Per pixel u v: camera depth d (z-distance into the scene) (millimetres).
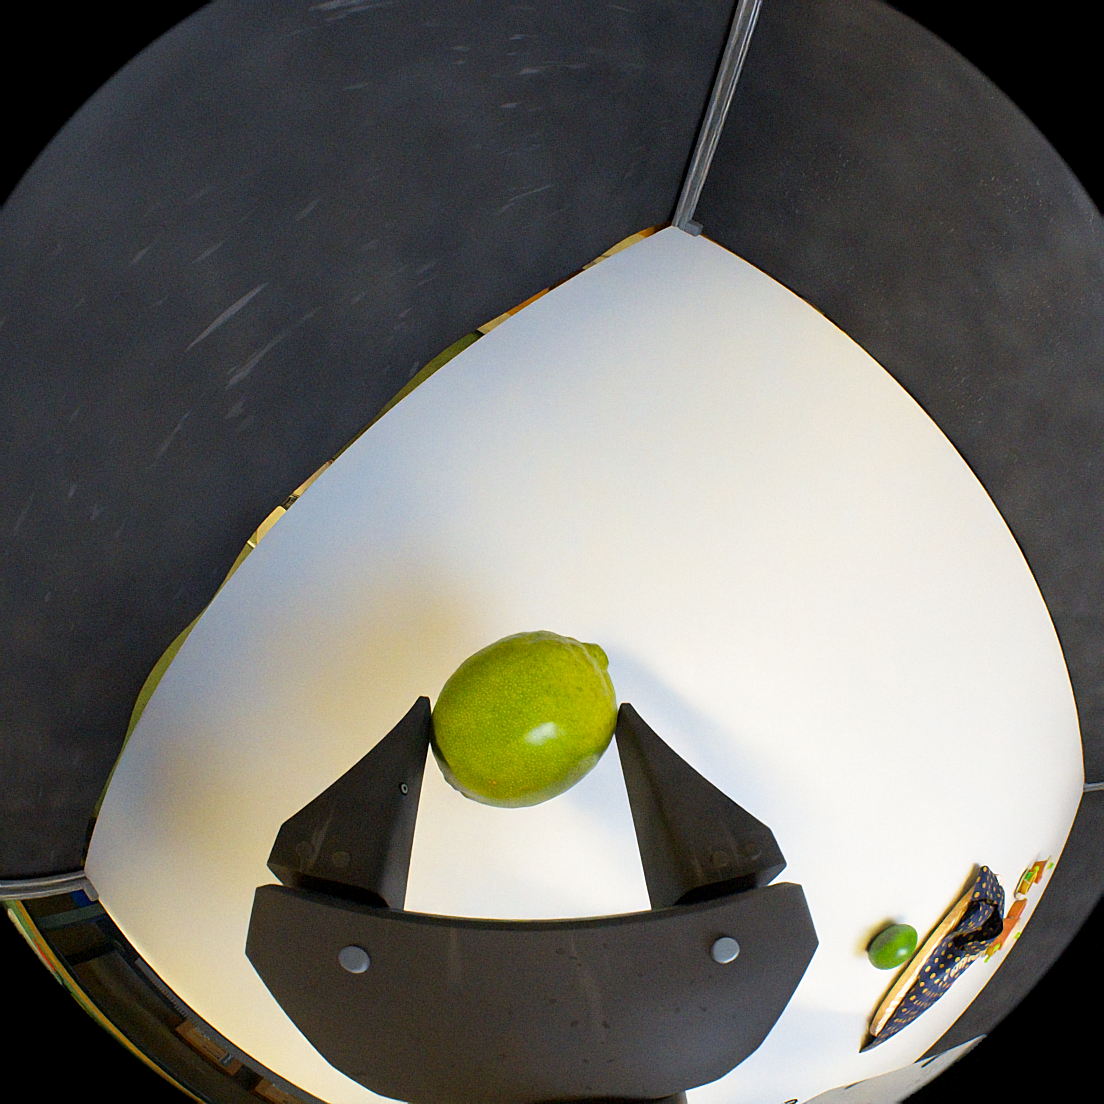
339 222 161
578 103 182
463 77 118
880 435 359
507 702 114
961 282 218
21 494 69
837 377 377
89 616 148
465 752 112
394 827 81
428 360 331
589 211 316
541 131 193
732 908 56
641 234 767
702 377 351
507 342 346
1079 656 257
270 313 169
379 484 297
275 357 193
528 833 234
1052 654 300
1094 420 124
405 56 84
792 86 163
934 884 205
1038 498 280
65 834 115
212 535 235
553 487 305
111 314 82
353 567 278
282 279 159
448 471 304
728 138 289
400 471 301
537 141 200
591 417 326
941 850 220
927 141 105
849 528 317
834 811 242
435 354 333
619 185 313
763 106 216
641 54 148
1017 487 310
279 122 78
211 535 234
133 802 191
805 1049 130
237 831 207
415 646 265
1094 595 203
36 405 63
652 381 343
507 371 335
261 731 236
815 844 234
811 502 321
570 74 148
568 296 372
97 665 169
